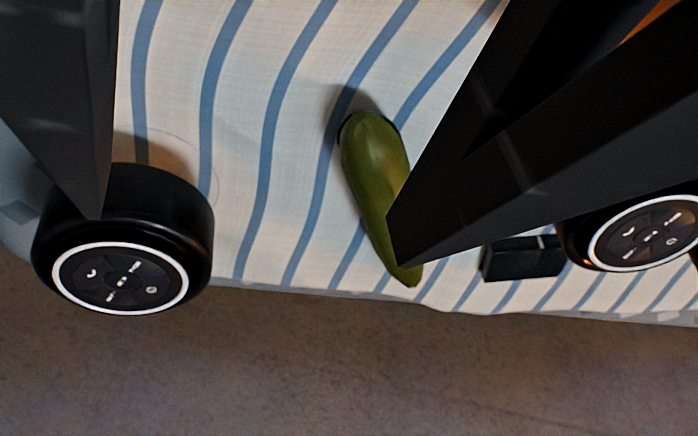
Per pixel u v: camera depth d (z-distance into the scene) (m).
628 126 0.057
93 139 0.058
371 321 0.540
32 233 0.369
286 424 0.457
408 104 0.321
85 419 0.416
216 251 0.399
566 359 0.581
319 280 0.436
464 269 0.445
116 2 0.065
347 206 0.378
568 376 0.569
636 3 0.073
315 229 0.392
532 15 0.074
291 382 0.480
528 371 0.558
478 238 0.078
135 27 0.271
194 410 0.442
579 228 0.319
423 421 0.493
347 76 0.303
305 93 0.308
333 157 0.345
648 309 0.519
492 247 0.413
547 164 0.065
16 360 0.427
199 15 0.270
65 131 0.056
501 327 0.582
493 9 0.282
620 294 0.495
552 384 0.557
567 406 0.546
